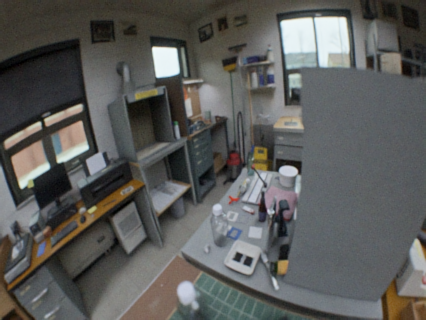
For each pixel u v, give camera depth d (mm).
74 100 1292
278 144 1968
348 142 193
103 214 1121
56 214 985
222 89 2767
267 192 707
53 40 898
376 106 145
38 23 681
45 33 792
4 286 319
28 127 866
